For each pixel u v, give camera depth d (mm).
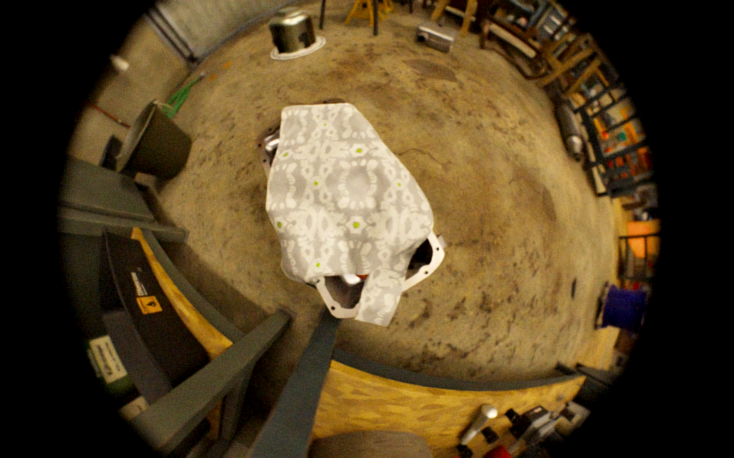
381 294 227
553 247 360
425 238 240
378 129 407
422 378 189
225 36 510
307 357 158
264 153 264
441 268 361
